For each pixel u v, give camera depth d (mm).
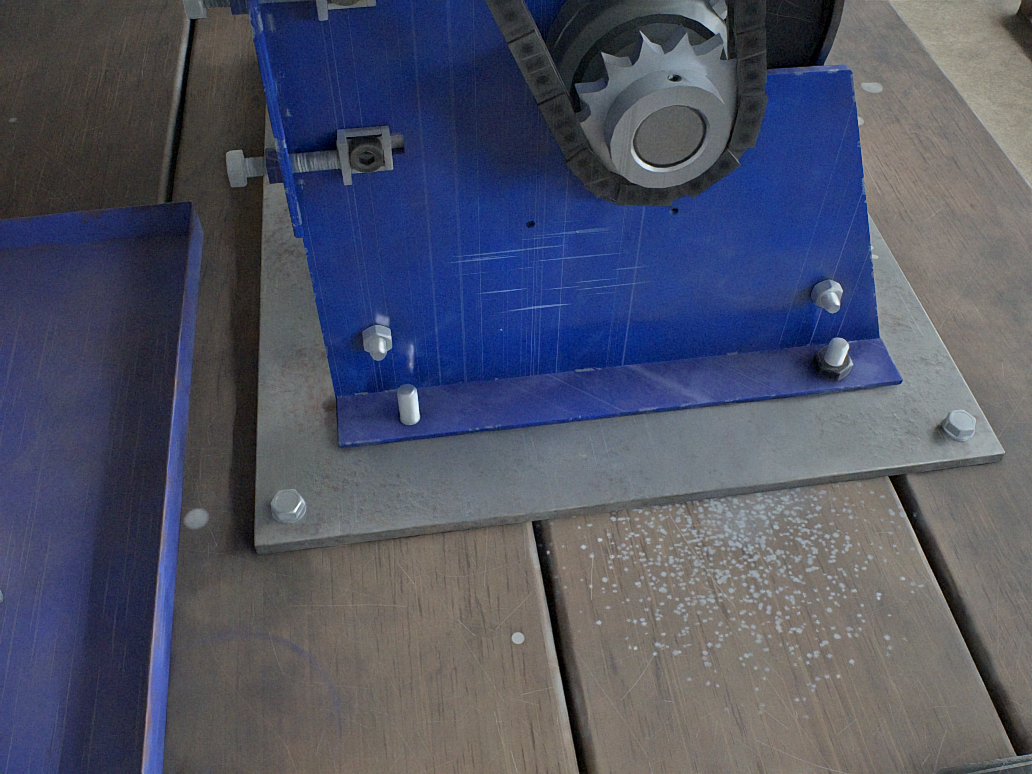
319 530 447
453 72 362
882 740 395
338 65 353
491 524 457
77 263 568
